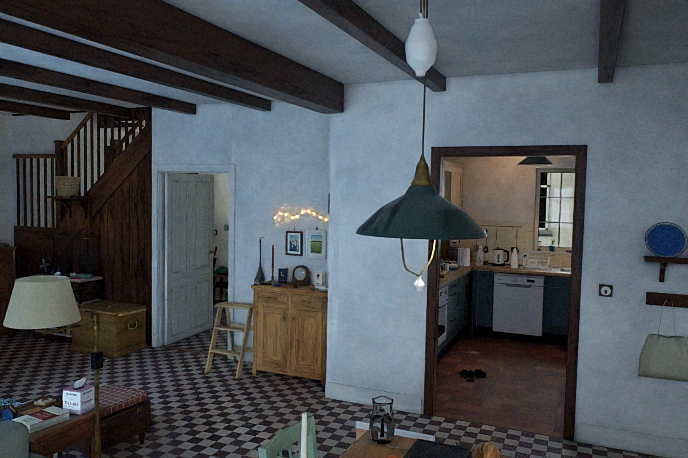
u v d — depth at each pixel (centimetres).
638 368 413.5
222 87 512.9
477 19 306.6
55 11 229.5
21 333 717.6
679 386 403.7
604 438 423.3
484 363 628.8
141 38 273.0
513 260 734.1
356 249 496.6
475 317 744.9
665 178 400.9
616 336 418.3
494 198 784.8
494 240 786.5
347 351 504.7
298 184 583.4
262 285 566.0
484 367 614.2
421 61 158.4
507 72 435.6
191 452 400.9
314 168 575.3
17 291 247.2
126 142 671.8
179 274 691.4
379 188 485.5
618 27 278.7
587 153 420.0
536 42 349.7
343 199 499.2
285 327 555.0
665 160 400.4
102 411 312.8
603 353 422.3
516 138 439.3
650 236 403.6
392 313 486.3
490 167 784.9
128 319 635.3
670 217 400.9
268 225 599.8
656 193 403.6
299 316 548.9
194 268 719.6
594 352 424.7
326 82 460.6
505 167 777.0
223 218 963.2
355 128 491.5
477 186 793.1
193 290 719.6
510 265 748.6
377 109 482.8
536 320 713.7
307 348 546.7
